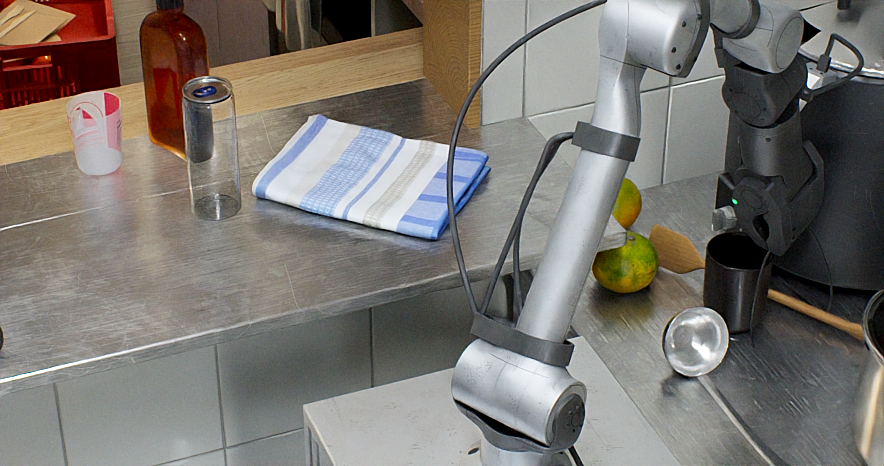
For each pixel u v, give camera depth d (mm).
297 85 2337
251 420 2373
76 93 4186
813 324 2154
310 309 1953
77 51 4117
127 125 2259
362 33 3528
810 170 1976
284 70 2369
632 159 1644
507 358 1665
